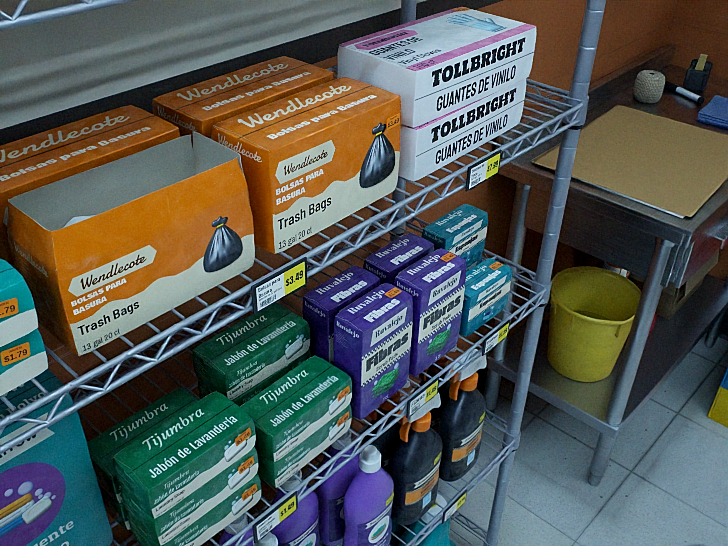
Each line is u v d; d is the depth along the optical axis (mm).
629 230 1602
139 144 675
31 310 547
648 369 2033
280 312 967
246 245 692
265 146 673
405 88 803
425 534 1317
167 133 694
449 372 1108
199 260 655
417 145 831
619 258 1649
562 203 1176
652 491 1993
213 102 754
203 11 986
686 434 2163
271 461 884
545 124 1009
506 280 1166
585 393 1952
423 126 827
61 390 578
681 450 2113
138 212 589
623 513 1933
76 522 780
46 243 552
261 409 888
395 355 999
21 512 718
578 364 1949
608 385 1978
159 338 633
